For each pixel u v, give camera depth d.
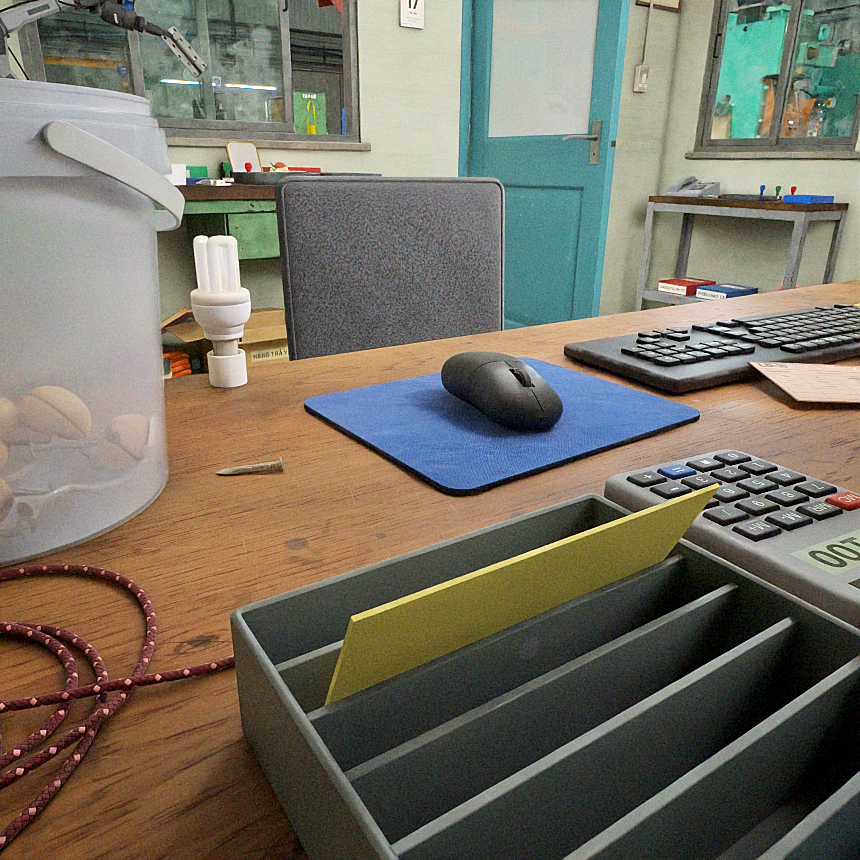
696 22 3.558
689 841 0.162
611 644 0.198
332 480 0.391
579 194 2.691
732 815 0.172
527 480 0.394
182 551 0.318
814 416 0.503
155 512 0.352
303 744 0.161
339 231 1.163
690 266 3.859
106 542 0.324
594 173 2.596
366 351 0.660
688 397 0.541
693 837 0.162
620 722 0.170
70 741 0.205
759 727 0.169
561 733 0.195
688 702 0.186
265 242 2.218
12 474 0.366
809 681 0.212
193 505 0.360
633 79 3.589
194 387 0.548
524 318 3.096
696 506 0.218
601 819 0.179
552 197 2.809
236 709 0.226
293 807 0.180
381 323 1.240
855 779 0.155
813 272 3.303
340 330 1.209
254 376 0.578
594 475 0.402
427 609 0.165
